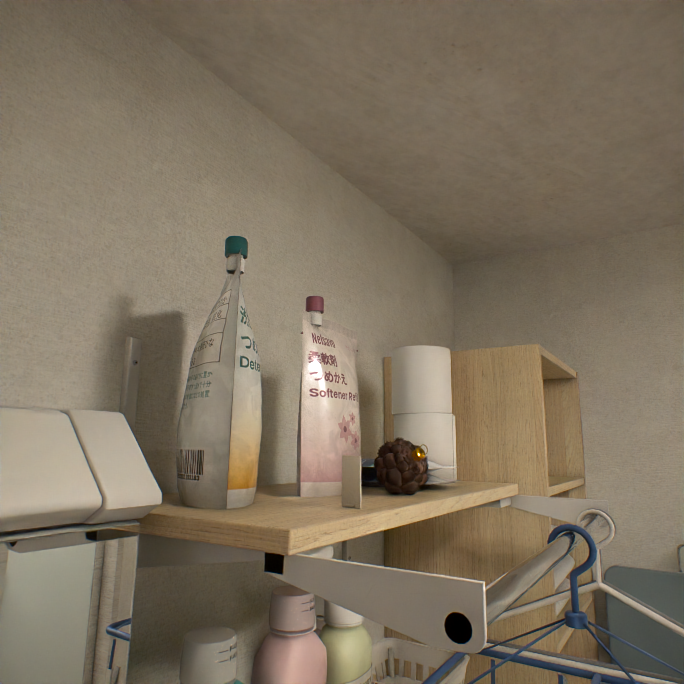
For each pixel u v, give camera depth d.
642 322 1.298
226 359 0.511
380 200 1.188
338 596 0.355
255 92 0.829
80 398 0.566
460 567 0.992
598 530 1.273
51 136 0.566
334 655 0.636
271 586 0.792
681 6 0.657
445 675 0.973
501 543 0.961
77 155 0.589
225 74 0.789
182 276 0.701
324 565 0.365
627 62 0.754
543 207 1.211
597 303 1.361
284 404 0.858
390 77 0.791
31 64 0.555
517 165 1.033
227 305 0.525
